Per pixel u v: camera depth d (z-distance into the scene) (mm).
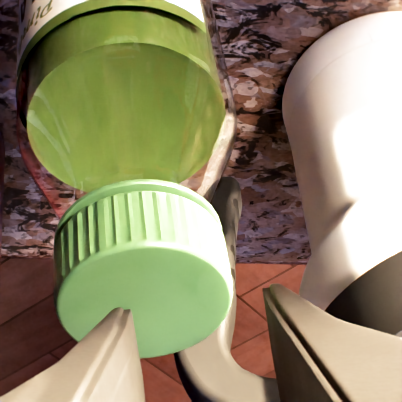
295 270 1841
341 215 280
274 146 382
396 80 310
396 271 245
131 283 202
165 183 209
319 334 110
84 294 203
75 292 202
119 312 139
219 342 282
